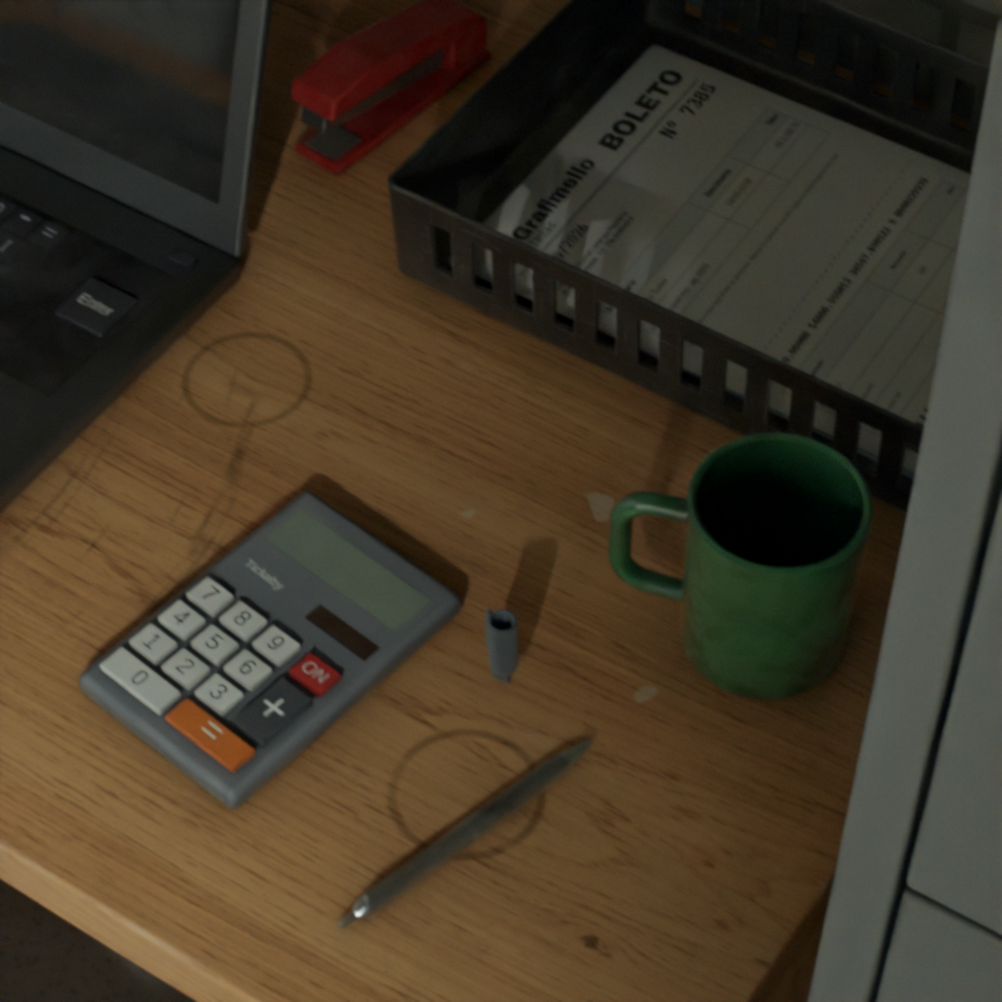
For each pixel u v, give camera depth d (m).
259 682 1.117
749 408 1.216
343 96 1.321
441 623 1.150
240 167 1.258
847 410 1.174
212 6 1.220
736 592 1.076
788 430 1.210
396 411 1.245
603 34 1.400
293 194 1.347
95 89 1.287
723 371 1.207
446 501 1.208
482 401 1.250
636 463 1.225
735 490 1.128
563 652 1.150
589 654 1.149
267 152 1.368
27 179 1.330
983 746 0.729
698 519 1.077
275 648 1.127
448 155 1.302
